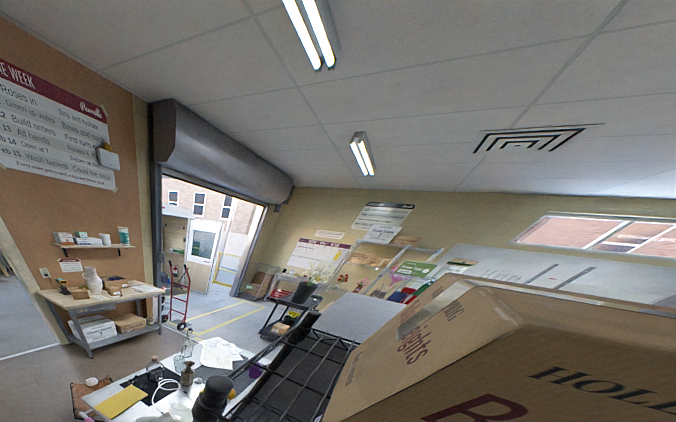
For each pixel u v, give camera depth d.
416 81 1.086
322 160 2.342
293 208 3.940
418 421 0.126
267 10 0.840
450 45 0.878
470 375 0.099
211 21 0.917
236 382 1.141
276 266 4.741
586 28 0.751
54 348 2.461
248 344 3.123
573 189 2.185
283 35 0.936
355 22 0.839
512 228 2.708
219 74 1.232
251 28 0.924
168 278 5.420
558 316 0.089
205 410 0.195
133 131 1.702
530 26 0.769
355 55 0.986
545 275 2.769
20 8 0.982
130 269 2.537
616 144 1.368
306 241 4.118
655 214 2.171
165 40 1.048
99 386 1.580
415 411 0.124
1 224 1.505
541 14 0.729
